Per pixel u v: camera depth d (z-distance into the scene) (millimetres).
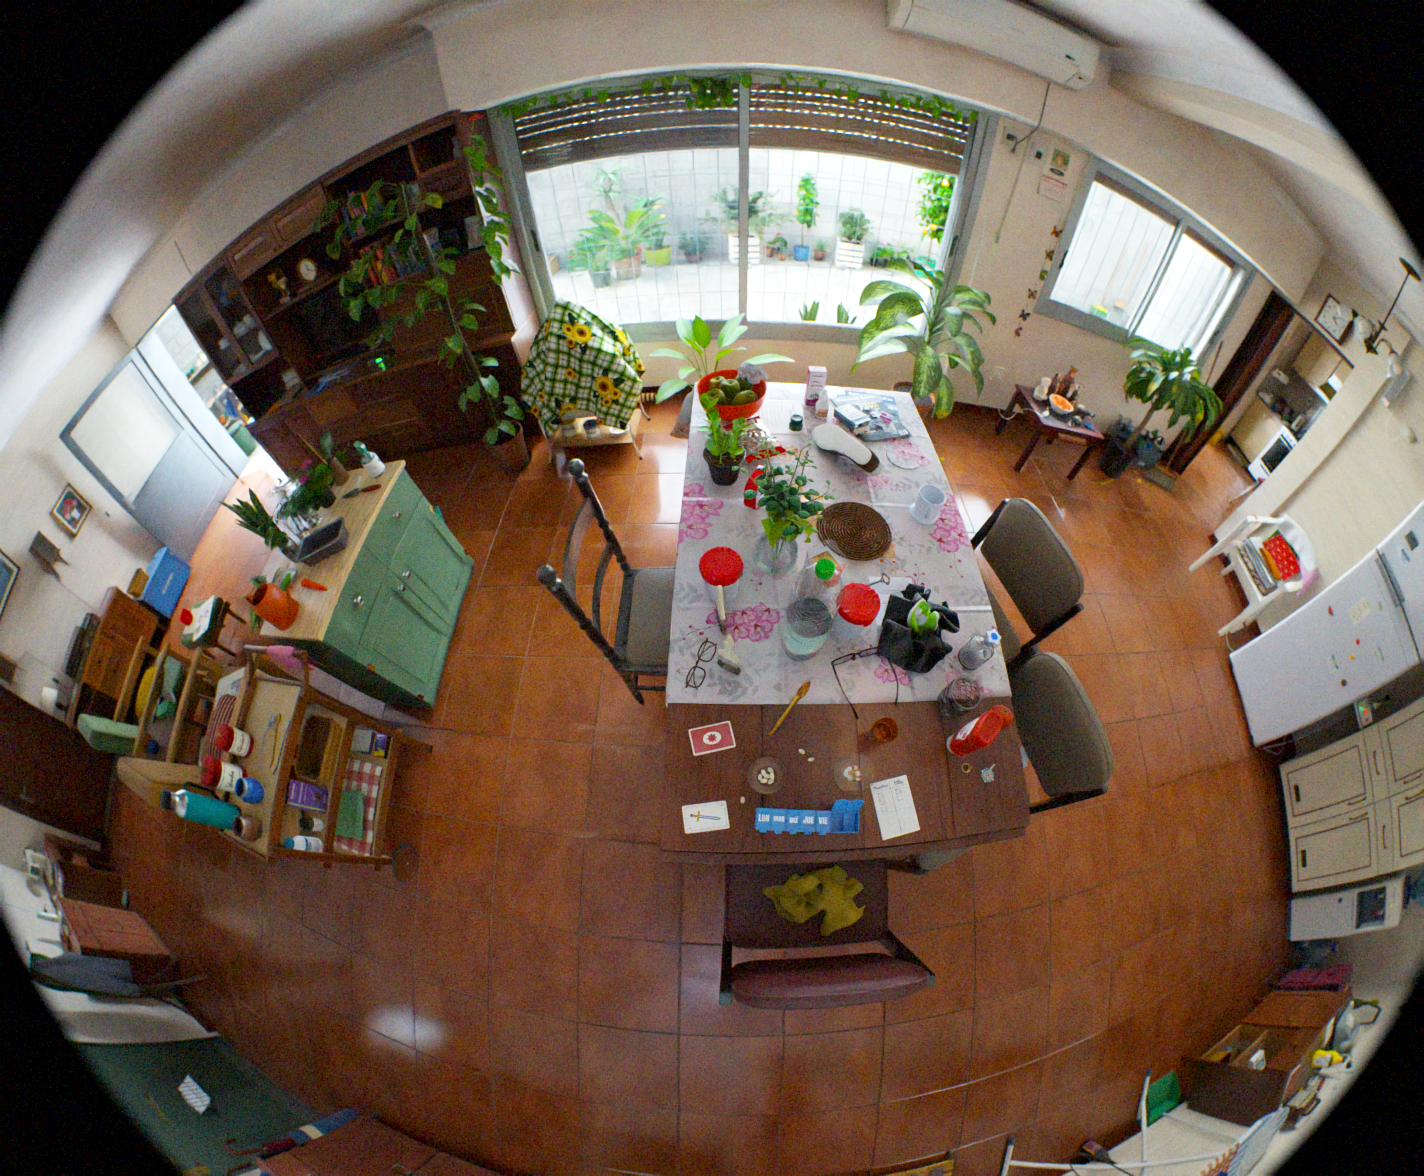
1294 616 1188
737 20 659
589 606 1994
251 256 1016
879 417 1467
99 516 1193
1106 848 1369
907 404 1546
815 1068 1062
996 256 1705
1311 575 1203
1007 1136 750
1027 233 1521
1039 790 1533
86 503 1007
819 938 972
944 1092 942
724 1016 1185
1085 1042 927
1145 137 607
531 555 2146
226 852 1265
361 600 1232
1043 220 1418
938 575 1157
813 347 2441
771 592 1135
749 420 1403
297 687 1017
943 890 1378
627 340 2085
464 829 1502
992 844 1446
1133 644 1841
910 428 1472
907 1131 863
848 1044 1105
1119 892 1257
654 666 1385
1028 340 2146
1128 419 2479
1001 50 520
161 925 852
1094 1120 660
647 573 1529
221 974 876
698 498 1293
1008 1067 952
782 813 853
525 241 1744
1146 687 1718
